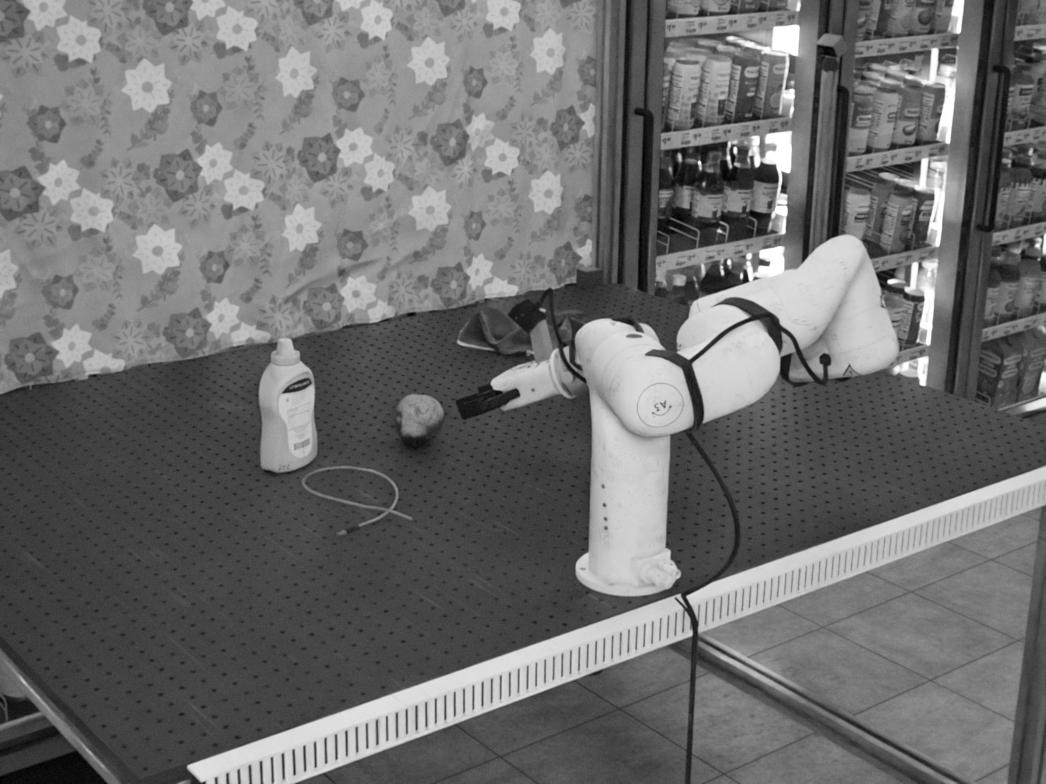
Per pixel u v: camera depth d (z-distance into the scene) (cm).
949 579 411.4
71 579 201.4
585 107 325.3
